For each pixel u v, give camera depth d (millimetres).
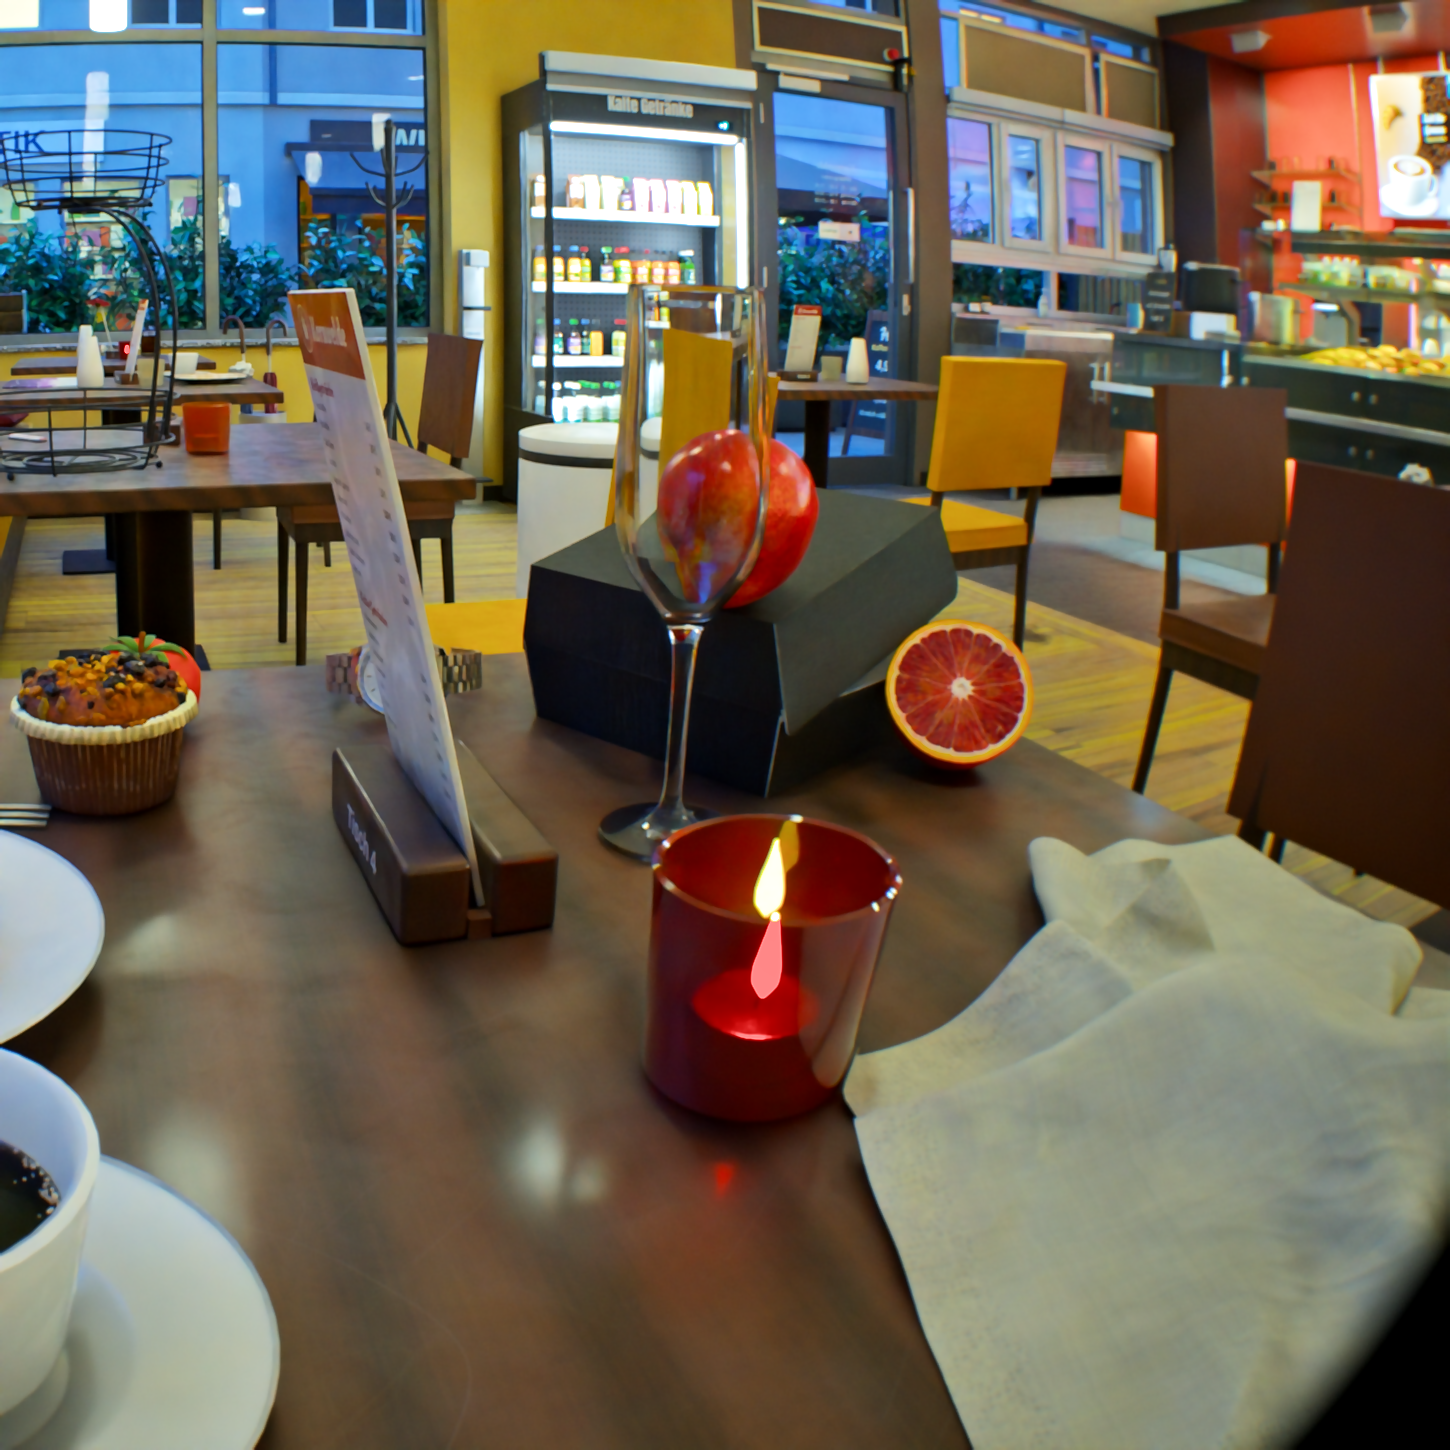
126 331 5727
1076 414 5682
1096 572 4075
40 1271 173
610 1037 337
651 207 5571
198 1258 231
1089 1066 248
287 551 3507
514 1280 237
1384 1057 189
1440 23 3829
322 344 428
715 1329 212
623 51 5680
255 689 688
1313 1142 190
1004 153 6158
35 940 378
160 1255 233
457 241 5707
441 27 5632
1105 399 5641
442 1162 284
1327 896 331
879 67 5890
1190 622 1733
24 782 551
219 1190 275
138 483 1465
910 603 544
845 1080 290
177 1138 297
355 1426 196
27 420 5546
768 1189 258
